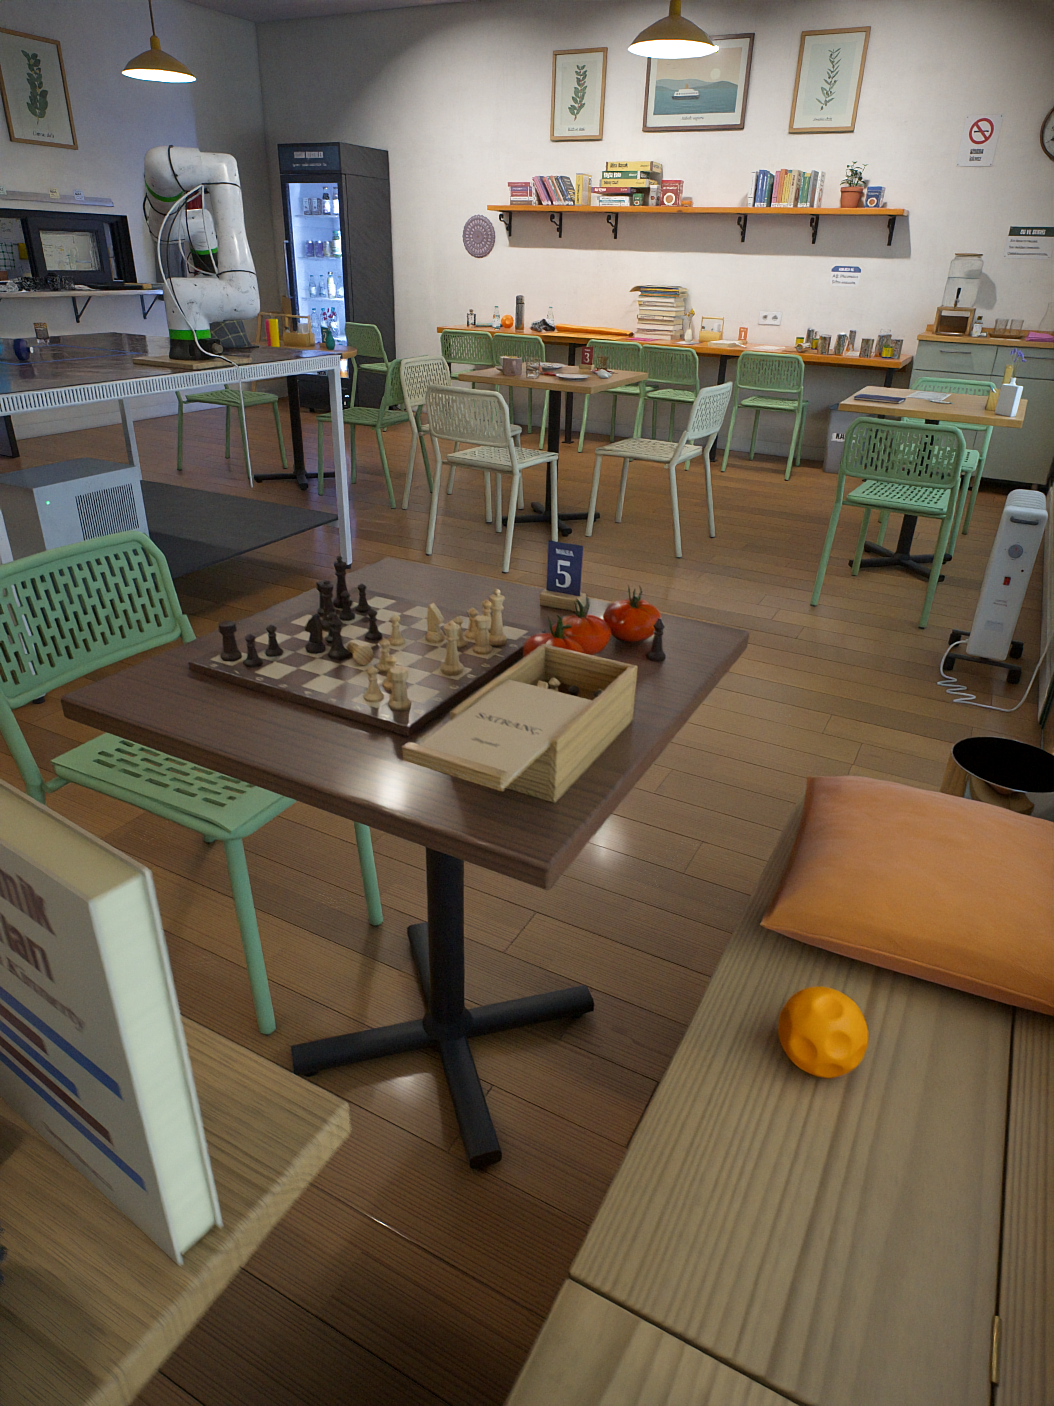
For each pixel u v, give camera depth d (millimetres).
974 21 5102
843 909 1160
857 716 2802
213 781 1526
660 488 5502
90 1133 509
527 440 6788
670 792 2370
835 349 5656
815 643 3330
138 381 2717
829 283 5958
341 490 3781
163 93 6590
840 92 5516
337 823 2196
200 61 6796
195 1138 490
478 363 6495
